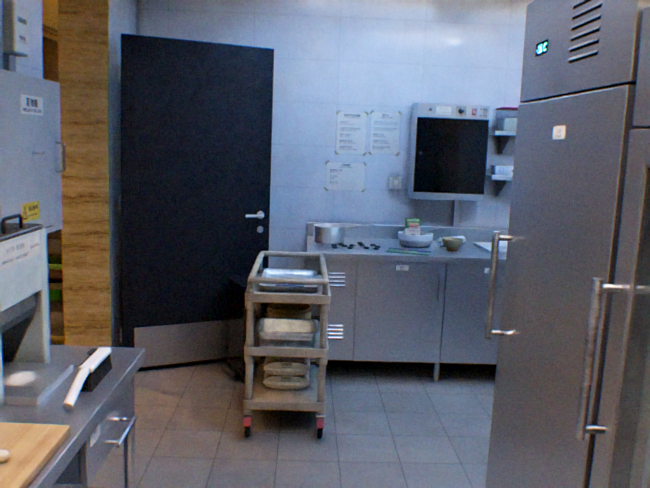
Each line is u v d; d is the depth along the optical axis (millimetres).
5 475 1176
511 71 4517
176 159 4045
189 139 4062
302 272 3753
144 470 2909
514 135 4329
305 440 3282
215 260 4268
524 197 1844
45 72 7131
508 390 1923
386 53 4475
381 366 4445
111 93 3895
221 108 4123
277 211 4630
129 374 1837
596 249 1374
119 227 4179
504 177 4372
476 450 3237
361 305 4034
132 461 2022
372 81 4503
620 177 1286
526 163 1835
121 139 3890
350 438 3325
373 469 3009
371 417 3595
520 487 1781
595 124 1396
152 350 4168
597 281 1246
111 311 4061
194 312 4259
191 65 3993
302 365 3495
